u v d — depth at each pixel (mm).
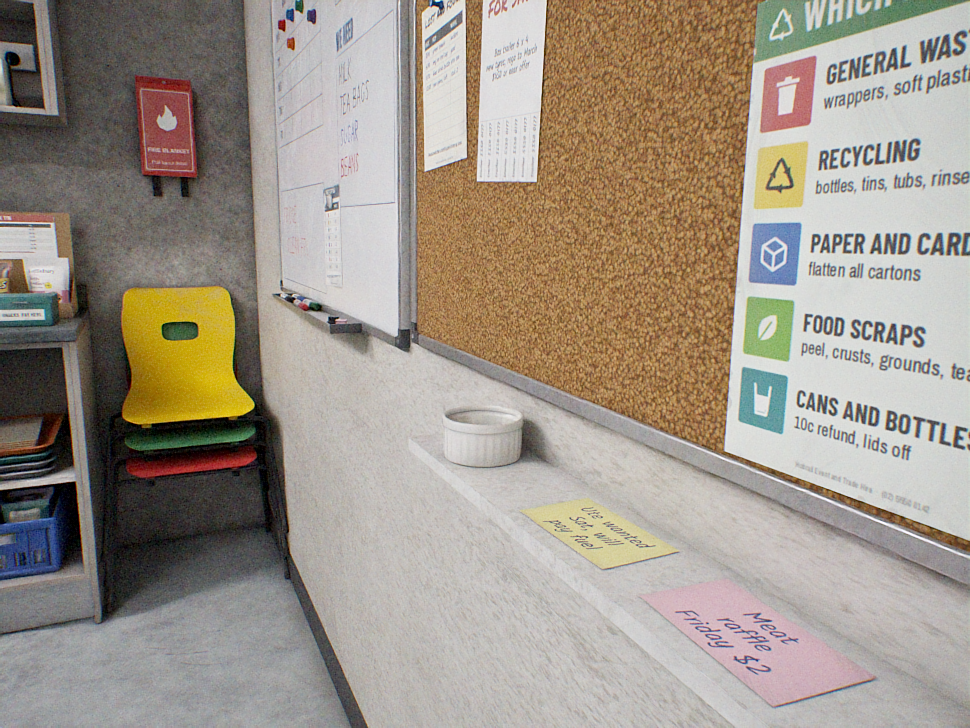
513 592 886
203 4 2515
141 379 2545
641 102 578
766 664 422
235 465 2343
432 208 1007
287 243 2048
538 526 613
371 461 1439
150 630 2163
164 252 2606
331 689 1899
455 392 1013
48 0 2125
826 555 463
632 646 664
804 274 445
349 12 1322
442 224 978
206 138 2595
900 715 381
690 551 570
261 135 2413
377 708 1525
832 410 434
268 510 2841
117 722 1766
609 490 681
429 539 1154
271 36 2032
